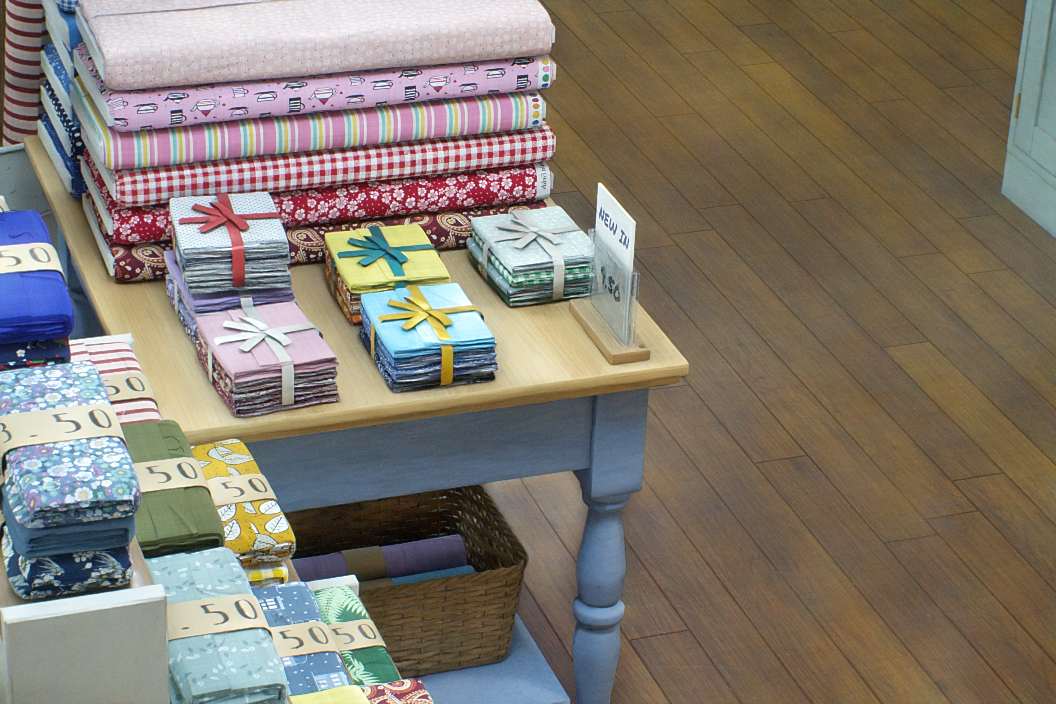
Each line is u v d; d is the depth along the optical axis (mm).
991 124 4748
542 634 3240
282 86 2753
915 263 4221
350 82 2776
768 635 3258
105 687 1751
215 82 2733
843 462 3645
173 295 2738
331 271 2779
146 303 2767
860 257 4232
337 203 2842
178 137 2740
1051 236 4333
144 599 1730
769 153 4591
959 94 4870
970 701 3150
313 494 2659
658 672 3178
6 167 3218
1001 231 4342
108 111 2698
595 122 4683
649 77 4884
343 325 2740
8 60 3192
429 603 2885
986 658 3232
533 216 2874
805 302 4081
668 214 4349
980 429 3744
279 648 2181
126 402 2239
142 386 2262
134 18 2769
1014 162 4423
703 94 4820
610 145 4594
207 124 2757
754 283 4133
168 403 2578
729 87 4856
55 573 1736
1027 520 3527
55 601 1724
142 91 2718
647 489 3559
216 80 2728
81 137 2896
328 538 3131
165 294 2787
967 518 3525
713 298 4080
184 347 2683
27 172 3239
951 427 3746
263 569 2294
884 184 4493
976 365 3917
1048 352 3964
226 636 1885
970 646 3254
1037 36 4299
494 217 2870
